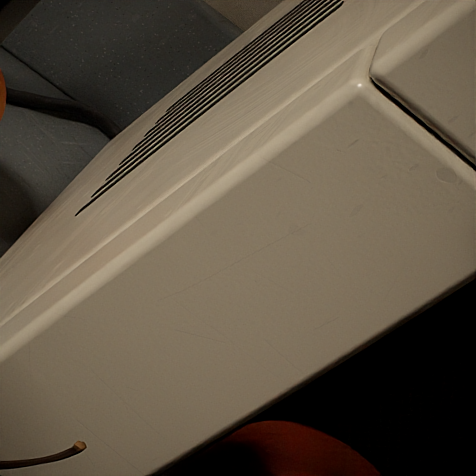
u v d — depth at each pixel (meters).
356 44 0.225
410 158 0.197
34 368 0.231
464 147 0.194
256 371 0.223
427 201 0.200
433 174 0.197
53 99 0.590
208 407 0.229
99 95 0.620
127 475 0.242
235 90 0.325
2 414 0.239
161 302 0.219
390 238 0.205
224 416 0.230
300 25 0.350
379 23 0.227
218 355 0.223
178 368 0.226
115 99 0.621
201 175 0.227
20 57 0.614
